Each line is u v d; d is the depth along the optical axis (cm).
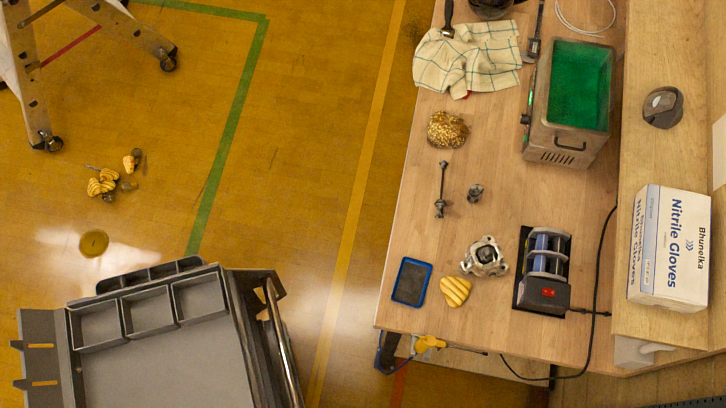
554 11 184.0
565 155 157.6
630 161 122.9
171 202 254.3
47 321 132.0
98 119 268.9
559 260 148.9
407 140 264.3
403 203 161.4
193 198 254.9
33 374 124.3
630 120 126.4
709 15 133.9
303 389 226.6
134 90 274.2
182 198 254.9
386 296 152.3
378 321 150.0
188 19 288.4
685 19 135.8
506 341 148.1
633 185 121.0
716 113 122.7
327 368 229.4
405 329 149.3
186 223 250.8
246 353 137.0
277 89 274.0
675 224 111.0
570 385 188.9
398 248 156.9
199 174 258.9
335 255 245.6
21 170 260.0
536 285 145.2
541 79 156.1
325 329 234.7
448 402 224.7
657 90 125.3
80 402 129.8
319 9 290.1
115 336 137.5
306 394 226.0
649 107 124.2
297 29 285.9
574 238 157.6
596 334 148.6
